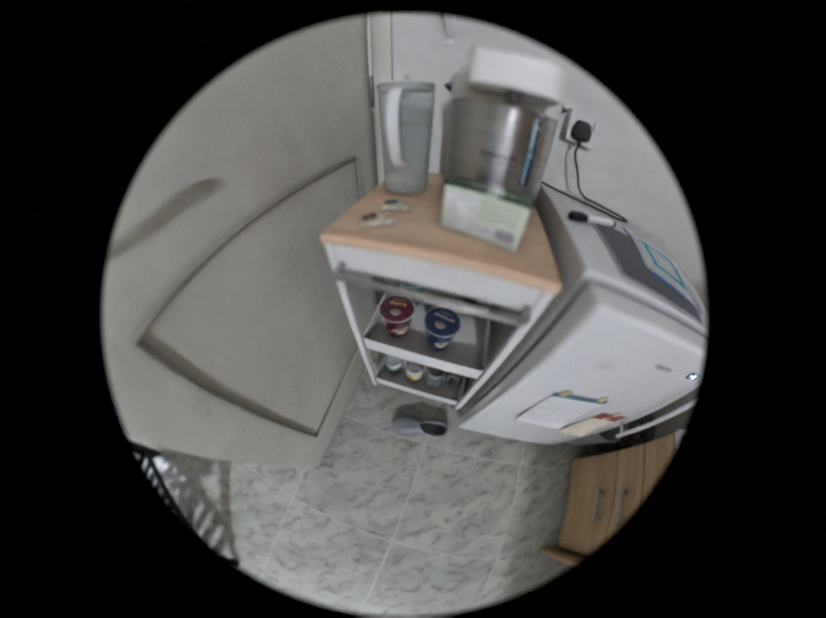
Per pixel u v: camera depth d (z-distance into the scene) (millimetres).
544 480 662
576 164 350
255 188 254
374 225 330
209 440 245
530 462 724
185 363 206
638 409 306
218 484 602
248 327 322
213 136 150
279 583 350
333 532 563
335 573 440
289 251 378
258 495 616
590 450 703
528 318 287
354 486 695
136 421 118
